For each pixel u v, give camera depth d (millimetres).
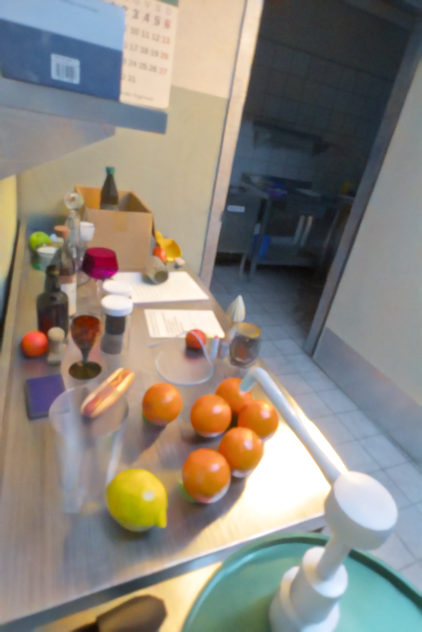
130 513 505
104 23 477
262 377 384
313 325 2707
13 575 462
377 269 2153
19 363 800
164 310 1123
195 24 1421
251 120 3613
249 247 3621
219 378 886
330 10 3408
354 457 1941
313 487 663
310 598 300
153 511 513
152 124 502
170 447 681
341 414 2227
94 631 918
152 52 1407
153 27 1370
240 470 614
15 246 1326
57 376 767
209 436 690
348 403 2334
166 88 1484
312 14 3365
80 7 460
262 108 3598
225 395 742
